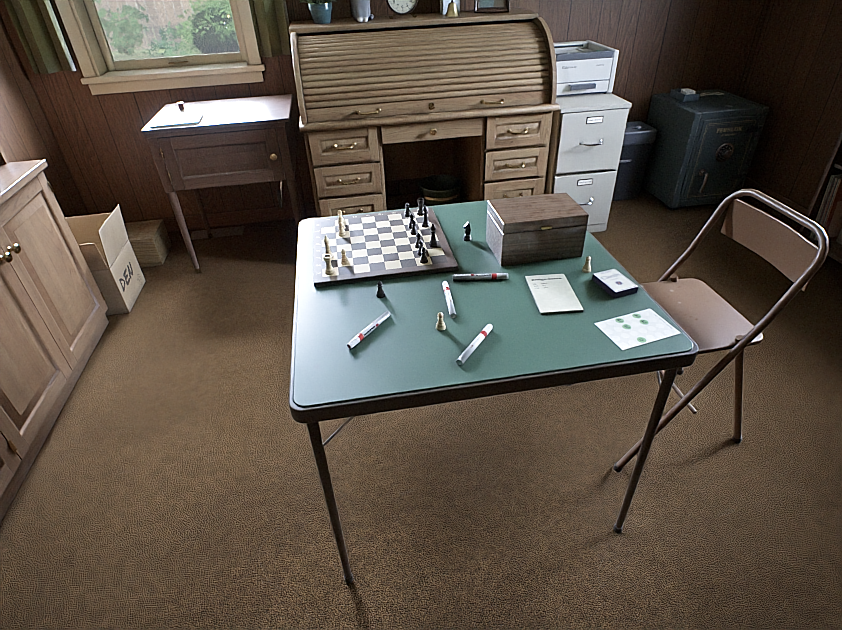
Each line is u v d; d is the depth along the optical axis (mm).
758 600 1336
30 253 1876
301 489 1664
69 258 2131
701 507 1559
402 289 1303
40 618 1363
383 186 2619
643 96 3244
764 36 3109
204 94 2826
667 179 3174
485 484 1654
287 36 2665
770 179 3205
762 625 1287
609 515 1550
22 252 1835
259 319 2434
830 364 2044
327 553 1485
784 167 3091
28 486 1708
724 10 3023
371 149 2483
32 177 1912
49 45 2535
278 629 1323
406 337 1144
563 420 1860
